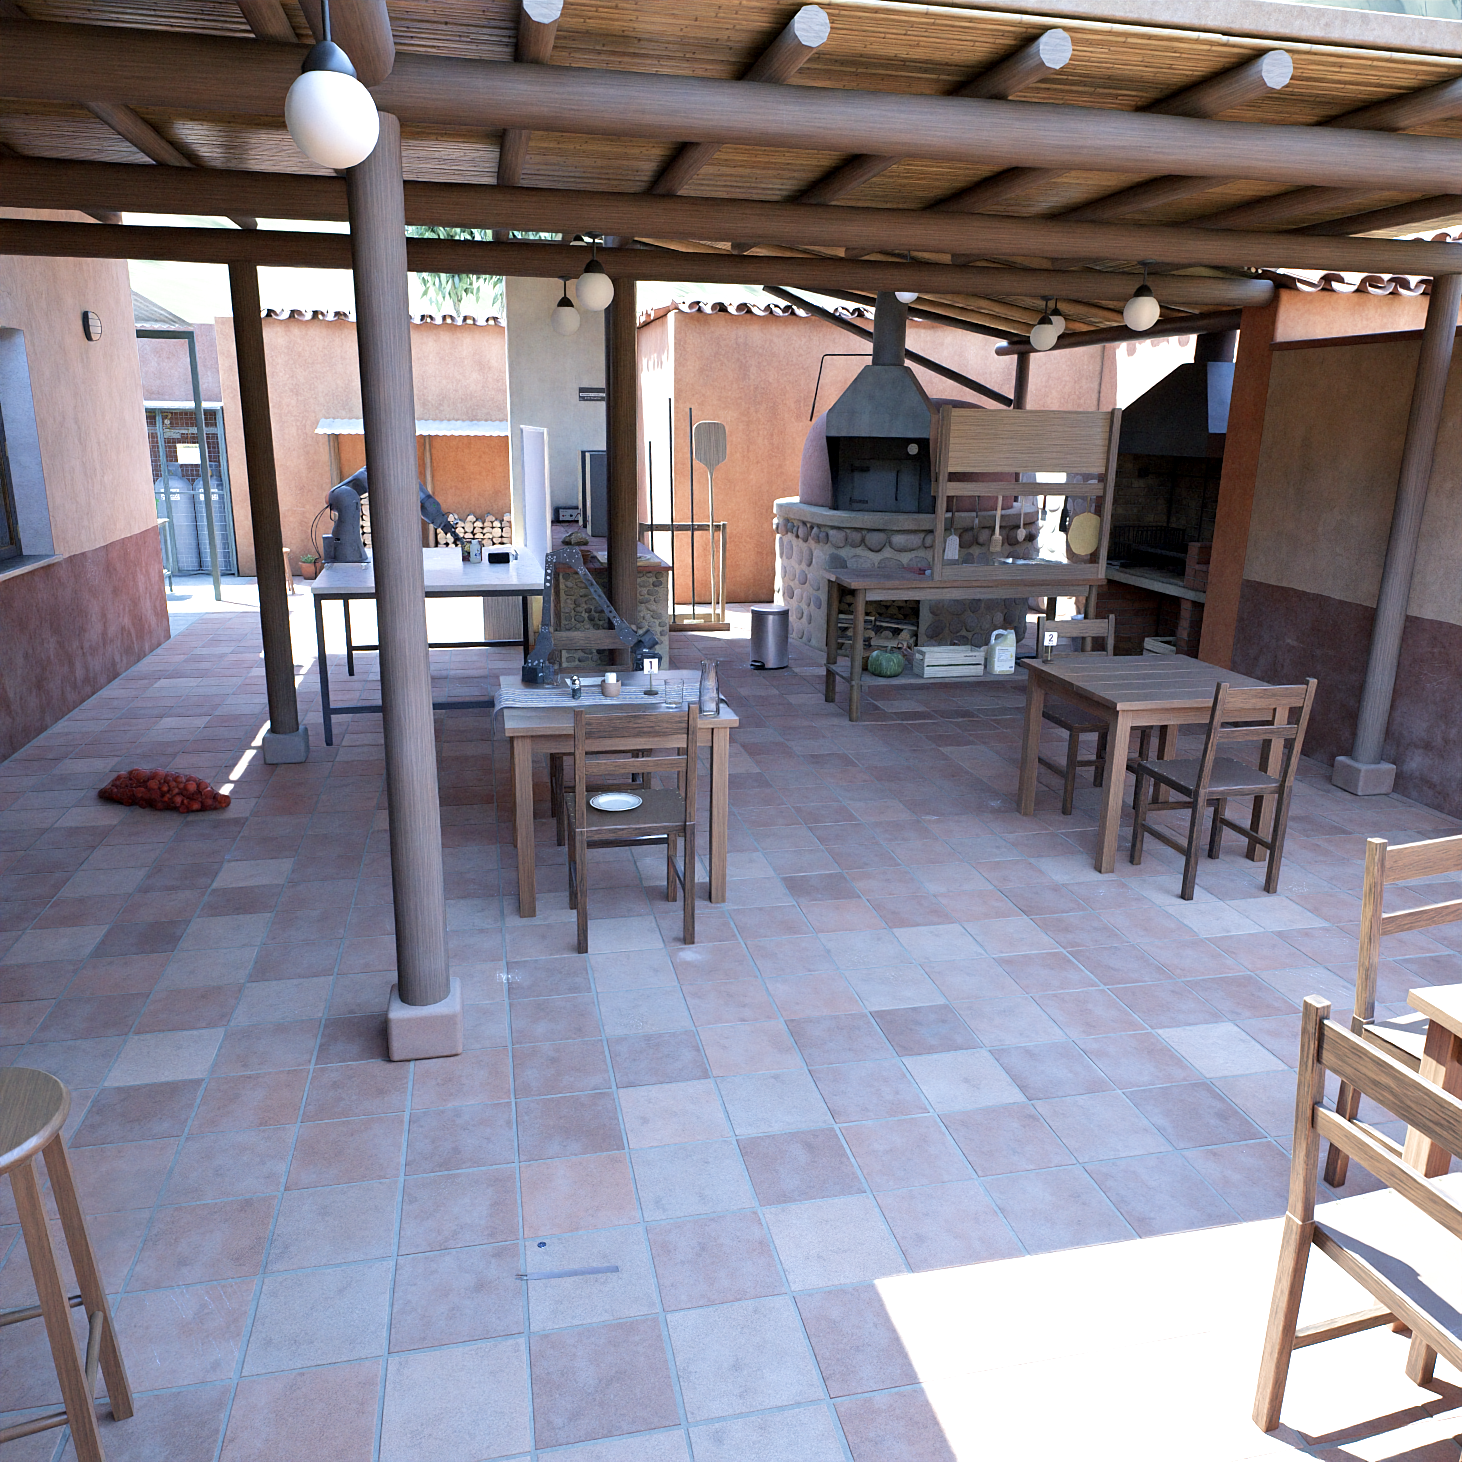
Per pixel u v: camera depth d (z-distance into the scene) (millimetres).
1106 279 6341
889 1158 2888
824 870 4727
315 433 12553
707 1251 2555
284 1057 3295
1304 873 4778
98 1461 1803
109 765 5963
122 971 3783
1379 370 5839
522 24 2595
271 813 5293
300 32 2882
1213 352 7871
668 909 4328
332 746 6366
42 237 5197
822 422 9526
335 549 6934
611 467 6105
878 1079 3234
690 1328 2338
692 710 3768
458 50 3007
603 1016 3550
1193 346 10206
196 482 12615
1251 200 4819
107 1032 3411
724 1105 3102
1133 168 3137
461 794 5599
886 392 8390
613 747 4152
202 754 6180
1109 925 4258
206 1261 2501
